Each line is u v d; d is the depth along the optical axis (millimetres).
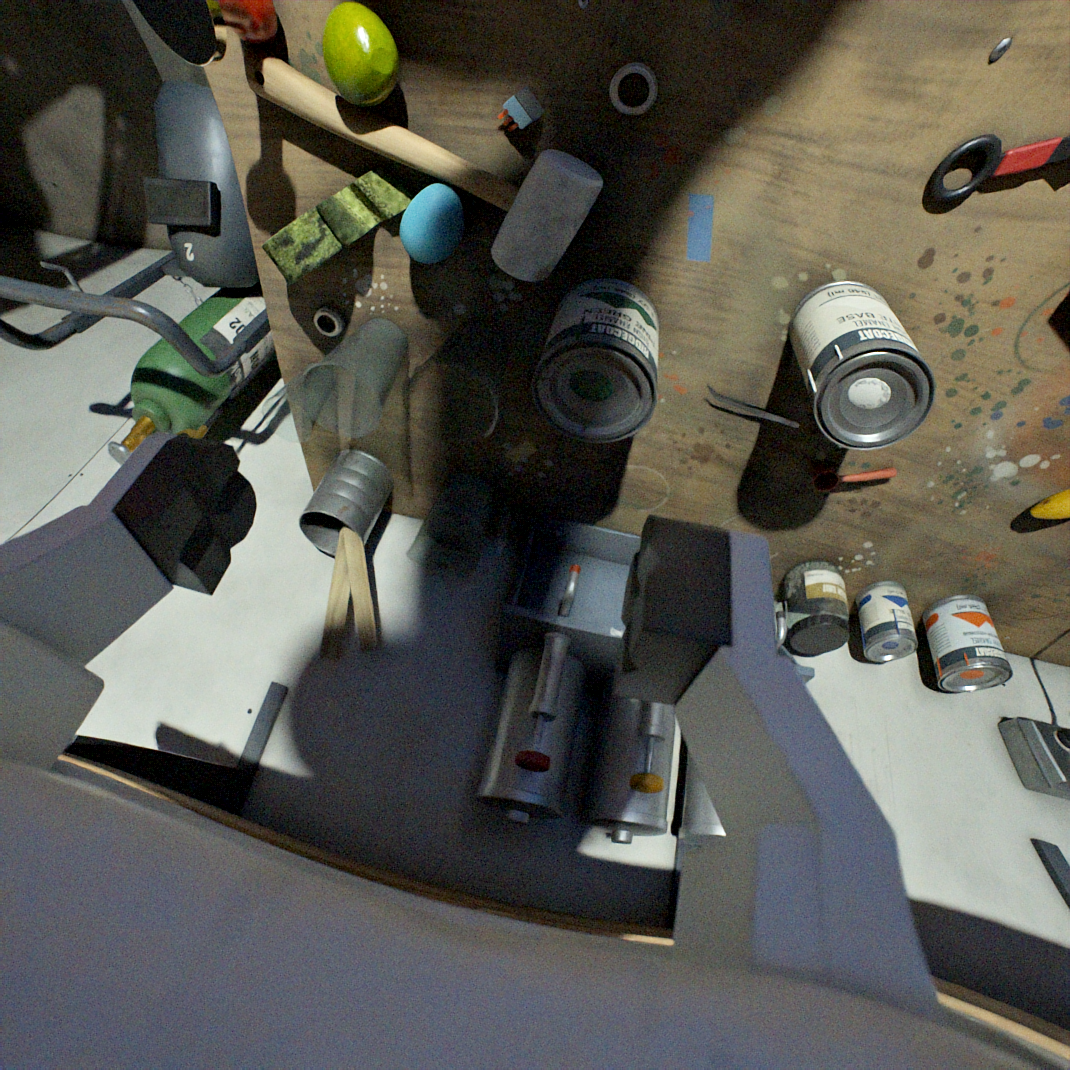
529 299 505
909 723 693
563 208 372
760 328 472
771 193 368
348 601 678
